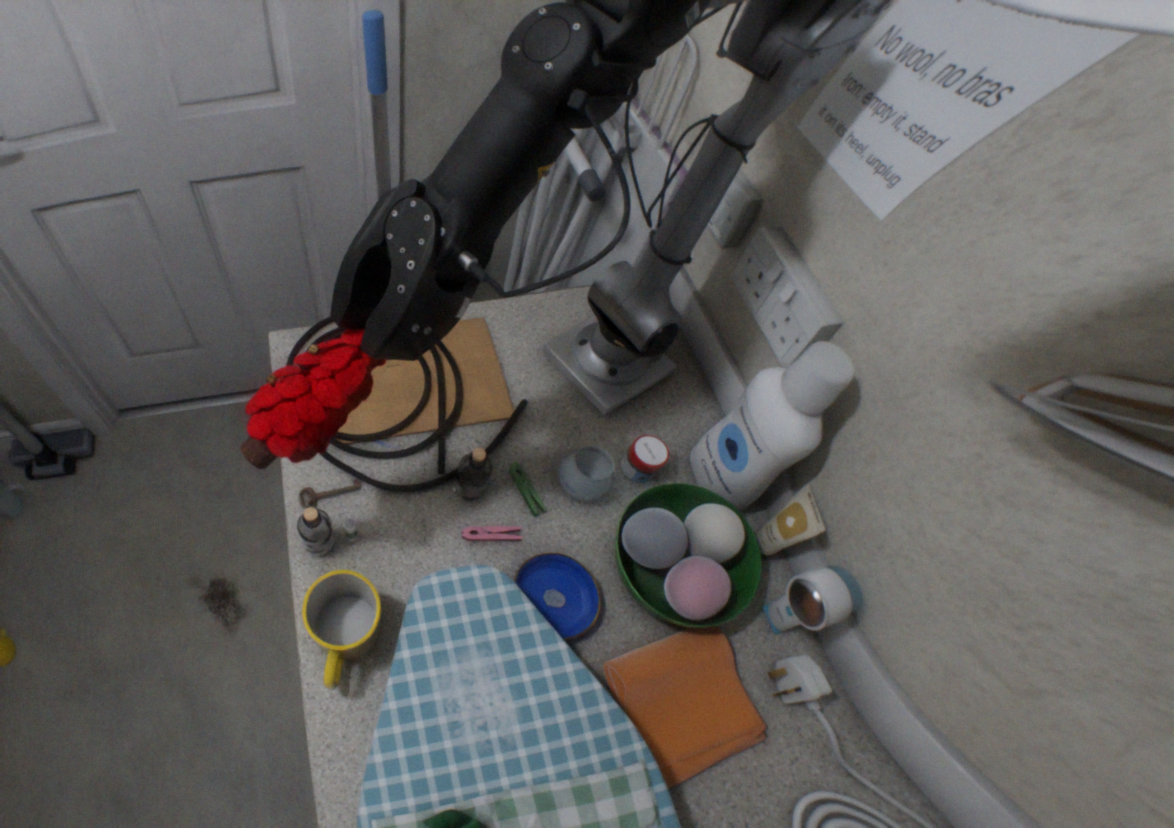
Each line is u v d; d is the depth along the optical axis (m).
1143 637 0.469
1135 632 0.470
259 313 1.631
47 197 1.206
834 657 0.651
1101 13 0.197
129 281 1.457
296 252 1.465
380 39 0.751
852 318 0.581
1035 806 0.554
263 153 1.217
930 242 0.497
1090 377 0.399
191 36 0.986
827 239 0.596
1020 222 0.459
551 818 0.523
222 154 1.203
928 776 0.593
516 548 0.744
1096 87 0.444
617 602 0.709
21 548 1.688
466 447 0.815
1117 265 0.435
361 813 0.533
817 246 0.612
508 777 0.544
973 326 0.480
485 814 0.527
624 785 0.534
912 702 0.589
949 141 0.485
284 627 1.571
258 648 1.547
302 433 0.502
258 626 1.574
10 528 1.719
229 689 1.498
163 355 1.723
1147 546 0.452
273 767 1.407
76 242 1.327
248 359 1.792
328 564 0.739
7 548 1.688
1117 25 0.195
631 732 0.559
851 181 0.552
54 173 1.161
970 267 0.478
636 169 0.912
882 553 0.583
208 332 1.660
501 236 1.437
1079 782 0.526
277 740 1.438
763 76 0.478
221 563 1.659
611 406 0.822
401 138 1.166
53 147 1.110
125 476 1.797
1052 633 0.495
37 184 1.173
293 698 1.486
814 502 0.619
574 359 0.860
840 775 0.607
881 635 0.601
